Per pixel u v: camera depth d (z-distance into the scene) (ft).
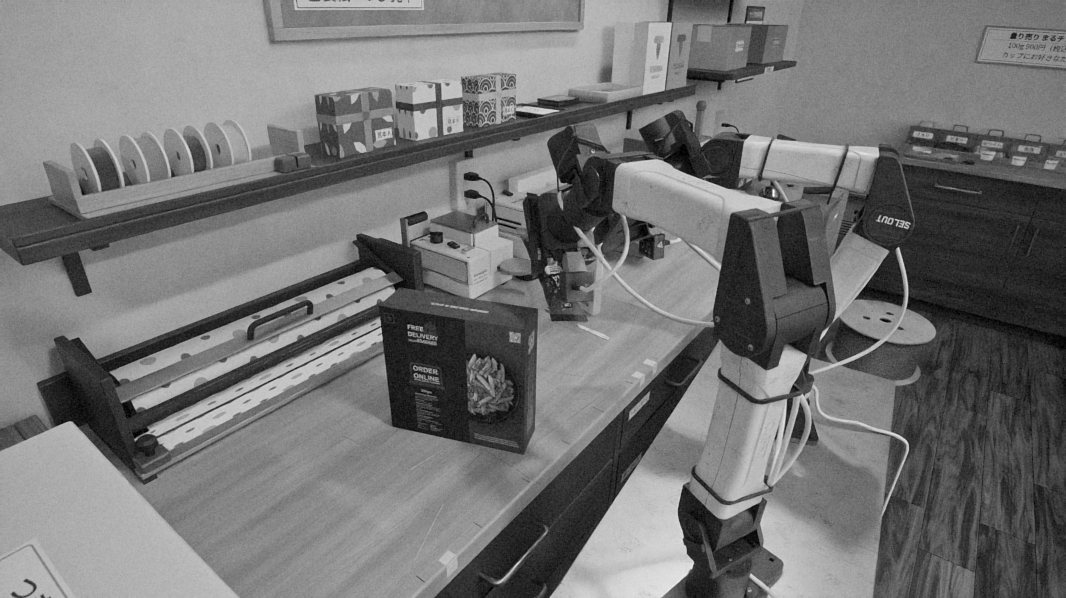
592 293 2.664
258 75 3.211
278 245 3.614
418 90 3.598
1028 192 8.727
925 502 6.295
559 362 3.558
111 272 2.897
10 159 2.448
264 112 3.300
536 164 5.559
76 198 2.263
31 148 2.496
